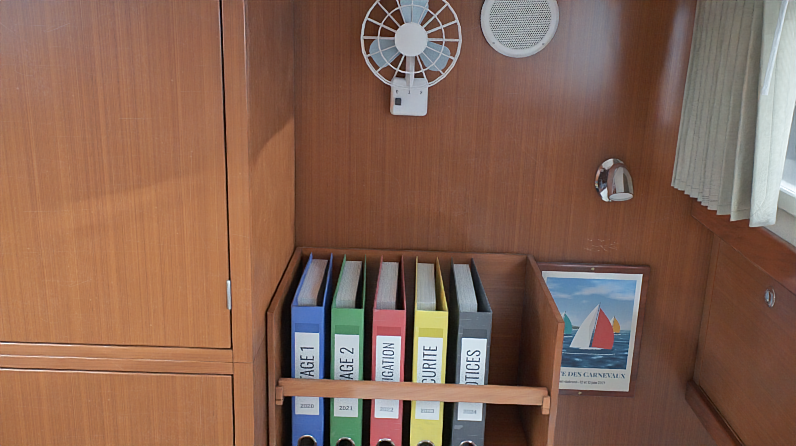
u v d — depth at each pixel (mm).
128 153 1074
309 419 1346
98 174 1083
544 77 1478
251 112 1085
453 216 1557
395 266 1530
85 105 1057
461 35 1460
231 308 1136
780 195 1190
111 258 1117
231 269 1118
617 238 1563
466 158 1524
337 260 1572
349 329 1295
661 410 1666
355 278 1459
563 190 1538
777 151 1096
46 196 1093
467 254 1564
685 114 1304
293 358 1314
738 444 1403
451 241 1571
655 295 1595
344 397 1294
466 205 1550
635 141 1509
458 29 1396
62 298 1135
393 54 1388
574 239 1565
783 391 1254
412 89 1391
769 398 1300
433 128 1509
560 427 1682
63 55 1039
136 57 1038
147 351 1156
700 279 1584
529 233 1564
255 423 1197
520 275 1574
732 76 1148
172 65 1040
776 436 1274
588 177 1530
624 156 1517
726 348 1474
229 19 1022
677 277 1583
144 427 1191
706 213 1461
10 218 1103
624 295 1574
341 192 1548
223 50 1034
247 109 1057
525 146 1515
